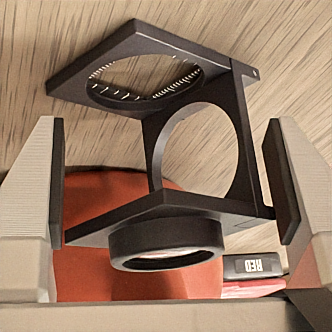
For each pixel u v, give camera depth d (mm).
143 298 170
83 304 92
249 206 126
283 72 150
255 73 144
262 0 120
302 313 86
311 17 128
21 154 124
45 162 123
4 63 131
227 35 131
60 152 127
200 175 216
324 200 121
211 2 119
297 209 123
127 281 174
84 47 129
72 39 126
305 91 161
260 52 139
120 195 186
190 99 146
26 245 107
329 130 190
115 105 150
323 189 123
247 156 131
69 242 128
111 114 161
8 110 152
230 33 130
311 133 190
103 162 193
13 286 102
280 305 93
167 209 113
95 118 162
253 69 144
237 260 352
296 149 130
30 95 146
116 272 175
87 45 128
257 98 162
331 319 84
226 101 138
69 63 134
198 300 94
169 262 136
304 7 124
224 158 202
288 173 128
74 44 127
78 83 135
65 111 156
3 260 105
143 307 91
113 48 123
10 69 134
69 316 90
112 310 91
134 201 115
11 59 130
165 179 209
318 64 148
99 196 184
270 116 174
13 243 107
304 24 130
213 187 231
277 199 131
